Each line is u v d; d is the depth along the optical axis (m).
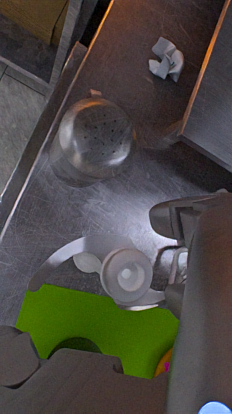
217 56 0.337
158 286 0.391
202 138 0.323
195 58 0.434
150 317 0.379
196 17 0.438
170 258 0.401
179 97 0.419
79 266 0.339
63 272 0.338
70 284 0.341
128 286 0.233
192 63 0.431
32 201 0.327
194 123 0.319
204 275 0.052
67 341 0.320
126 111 0.381
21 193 0.323
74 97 0.352
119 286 0.218
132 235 0.378
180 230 0.147
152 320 0.380
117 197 0.371
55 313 0.328
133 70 0.388
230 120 0.342
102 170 0.253
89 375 0.064
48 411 0.056
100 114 0.250
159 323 0.385
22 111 1.158
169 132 0.384
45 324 0.323
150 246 0.388
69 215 0.344
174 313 0.168
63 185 0.342
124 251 0.224
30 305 0.317
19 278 0.318
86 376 0.064
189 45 0.430
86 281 0.350
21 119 1.156
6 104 1.134
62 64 0.883
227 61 0.344
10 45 0.989
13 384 0.066
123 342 0.362
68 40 0.765
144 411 0.051
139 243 0.382
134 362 0.367
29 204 0.325
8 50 0.985
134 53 0.390
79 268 0.340
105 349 0.351
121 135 0.258
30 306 0.317
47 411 0.056
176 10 0.423
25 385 0.065
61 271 0.337
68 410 0.055
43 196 0.332
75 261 0.338
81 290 0.346
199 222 0.078
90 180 0.283
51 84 1.029
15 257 0.317
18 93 1.154
